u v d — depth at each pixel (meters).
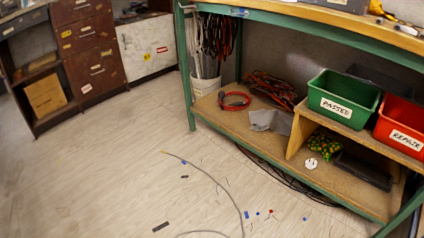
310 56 1.139
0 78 1.457
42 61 1.060
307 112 0.737
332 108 0.682
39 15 0.834
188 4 0.835
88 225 0.745
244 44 1.396
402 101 0.676
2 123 1.160
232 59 1.533
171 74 2.004
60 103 1.268
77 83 1.266
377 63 0.920
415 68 0.434
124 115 1.435
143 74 1.741
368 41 0.485
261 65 1.390
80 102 1.340
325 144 0.980
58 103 1.253
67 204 0.797
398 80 0.839
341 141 1.068
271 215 0.922
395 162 0.953
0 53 0.695
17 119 1.243
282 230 0.862
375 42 0.474
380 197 0.786
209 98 1.319
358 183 0.849
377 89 0.720
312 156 0.973
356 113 0.631
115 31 1.375
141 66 1.690
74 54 1.170
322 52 1.083
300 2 0.645
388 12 0.730
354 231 0.852
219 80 1.496
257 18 0.664
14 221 0.591
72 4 0.994
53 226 0.676
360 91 0.766
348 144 1.052
